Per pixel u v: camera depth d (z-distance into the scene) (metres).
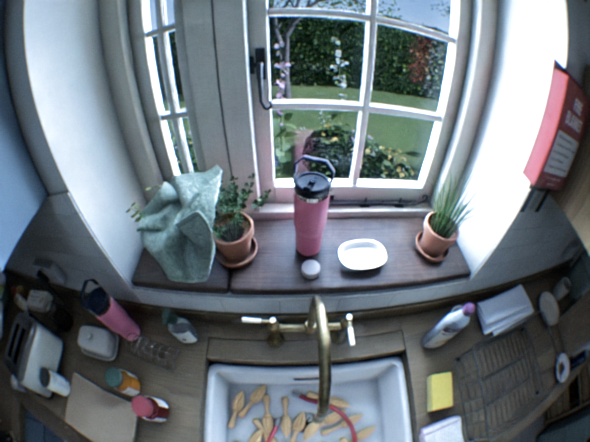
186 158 0.689
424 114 0.585
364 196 0.783
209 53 0.443
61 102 0.303
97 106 0.431
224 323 0.703
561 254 0.597
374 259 0.650
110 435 0.358
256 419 0.638
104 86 0.438
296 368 0.640
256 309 0.654
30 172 0.303
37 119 0.252
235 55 0.452
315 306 0.414
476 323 0.633
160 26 0.412
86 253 0.505
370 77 0.528
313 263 0.632
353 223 0.759
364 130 0.633
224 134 0.590
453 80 0.494
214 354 0.628
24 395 0.305
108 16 0.321
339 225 0.754
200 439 0.440
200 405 0.510
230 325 0.699
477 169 0.575
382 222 0.760
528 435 0.520
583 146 0.207
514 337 0.532
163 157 0.672
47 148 0.299
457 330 0.500
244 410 0.666
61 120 0.317
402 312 0.687
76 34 0.269
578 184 0.245
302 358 0.625
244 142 0.606
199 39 0.417
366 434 0.572
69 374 0.475
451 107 0.552
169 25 0.416
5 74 0.148
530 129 0.331
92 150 0.442
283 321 0.687
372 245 0.672
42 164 0.320
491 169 0.510
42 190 0.349
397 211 0.767
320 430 0.625
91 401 0.422
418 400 0.492
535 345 0.489
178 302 0.645
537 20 0.160
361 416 0.632
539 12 0.137
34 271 0.630
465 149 0.594
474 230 0.604
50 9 0.150
